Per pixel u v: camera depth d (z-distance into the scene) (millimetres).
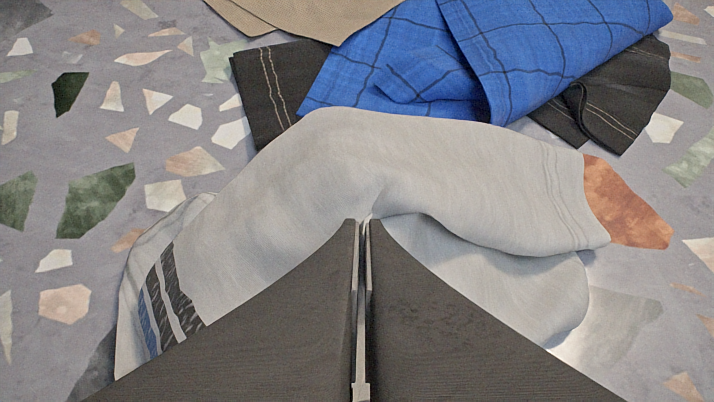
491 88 270
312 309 101
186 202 227
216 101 299
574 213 252
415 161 203
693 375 220
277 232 181
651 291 242
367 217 176
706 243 259
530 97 280
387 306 103
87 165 268
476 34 306
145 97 298
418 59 298
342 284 115
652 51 339
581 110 295
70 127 282
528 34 298
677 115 312
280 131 275
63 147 274
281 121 282
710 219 268
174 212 228
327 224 178
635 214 267
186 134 283
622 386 216
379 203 176
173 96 300
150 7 346
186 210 229
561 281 226
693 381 218
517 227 215
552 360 83
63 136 278
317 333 91
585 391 74
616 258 252
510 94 273
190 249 196
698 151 295
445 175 200
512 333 92
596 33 309
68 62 312
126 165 269
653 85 318
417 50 304
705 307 239
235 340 88
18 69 306
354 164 180
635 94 315
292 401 70
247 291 182
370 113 239
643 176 283
